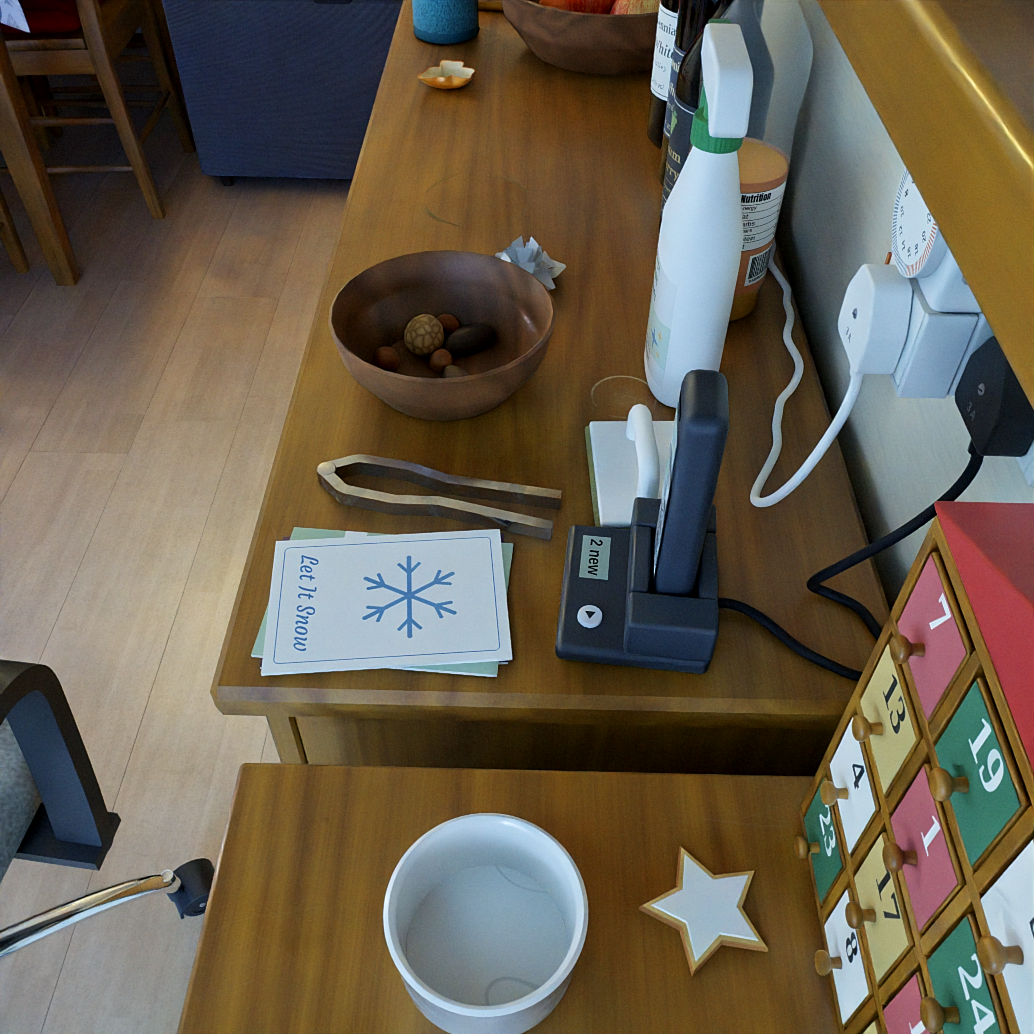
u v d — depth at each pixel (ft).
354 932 1.576
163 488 5.972
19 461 6.124
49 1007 3.935
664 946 1.566
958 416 1.889
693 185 2.135
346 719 2.060
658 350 2.396
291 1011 1.493
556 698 1.892
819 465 2.341
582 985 1.524
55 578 5.475
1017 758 0.971
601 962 1.548
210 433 6.320
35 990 3.977
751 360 2.619
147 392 6.598
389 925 1.425
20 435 6.291
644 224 3.096
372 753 2.159
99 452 6.188
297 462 2.330
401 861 1.494
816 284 2.844
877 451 2.322
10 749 2.953
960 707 1.102
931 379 1.708
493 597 2.027
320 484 2.275
